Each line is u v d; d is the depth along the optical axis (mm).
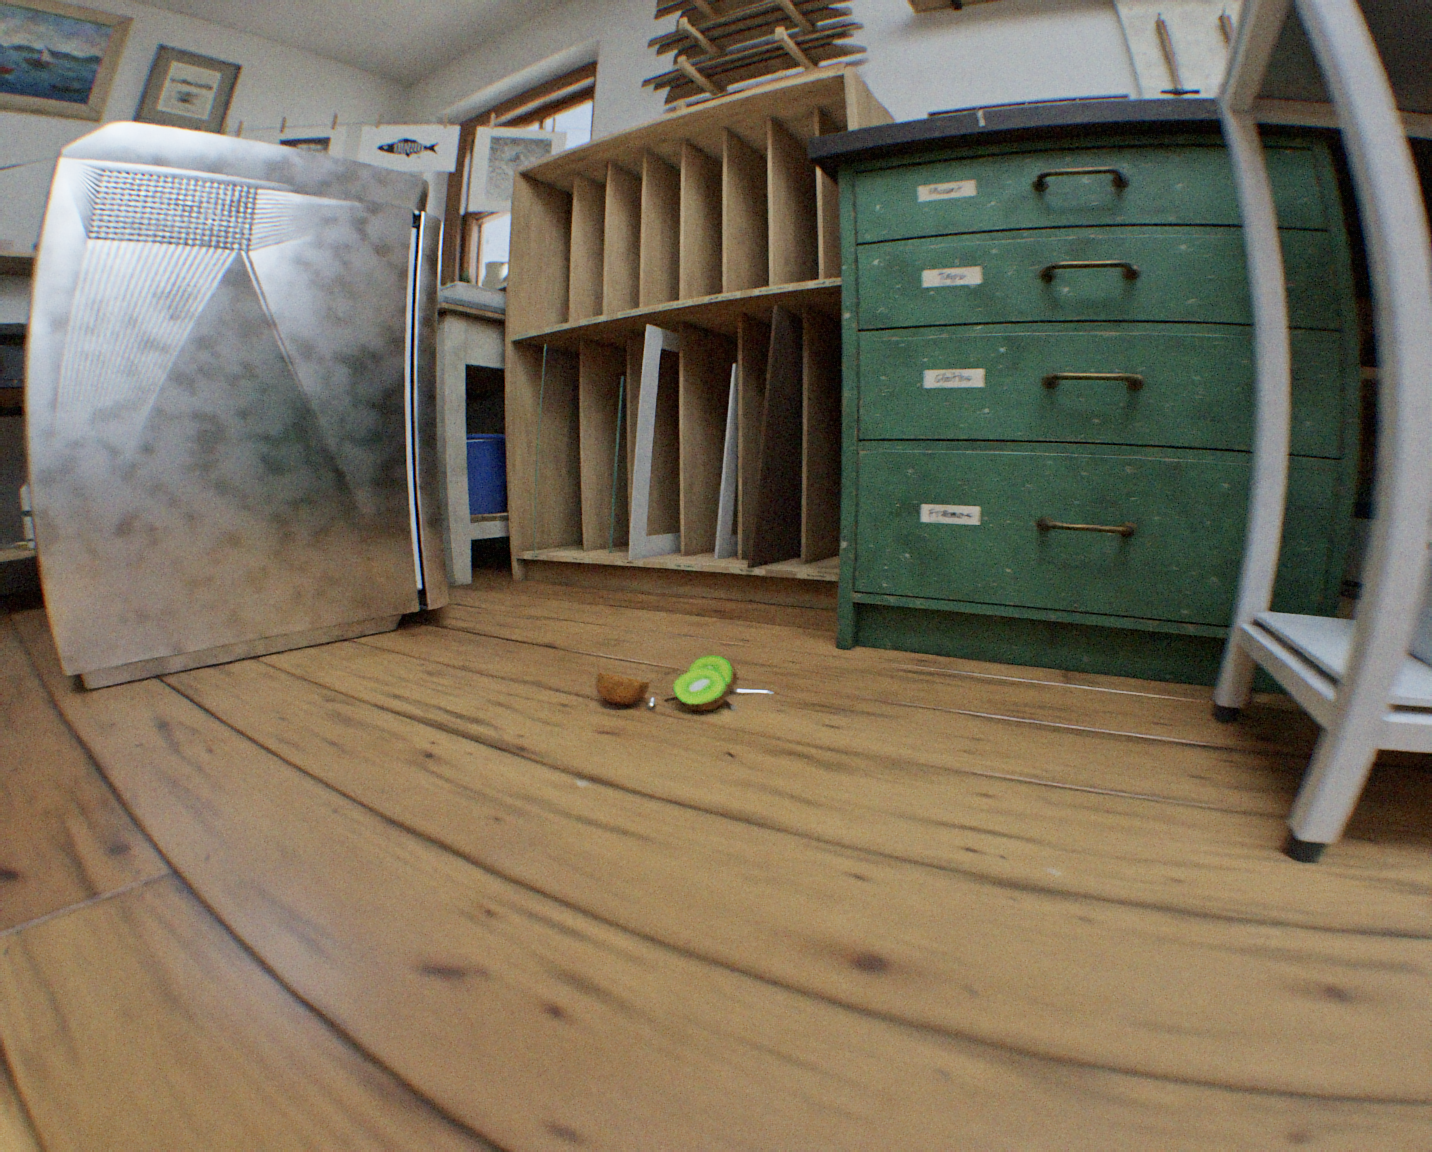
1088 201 612
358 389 889
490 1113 190
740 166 1197
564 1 1595
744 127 1124
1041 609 786
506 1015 251
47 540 583
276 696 694
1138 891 334
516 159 1567
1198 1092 176
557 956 298
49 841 328
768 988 277
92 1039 176
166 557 716
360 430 909
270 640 881
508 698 718
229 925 287
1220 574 662
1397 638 284
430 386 992
